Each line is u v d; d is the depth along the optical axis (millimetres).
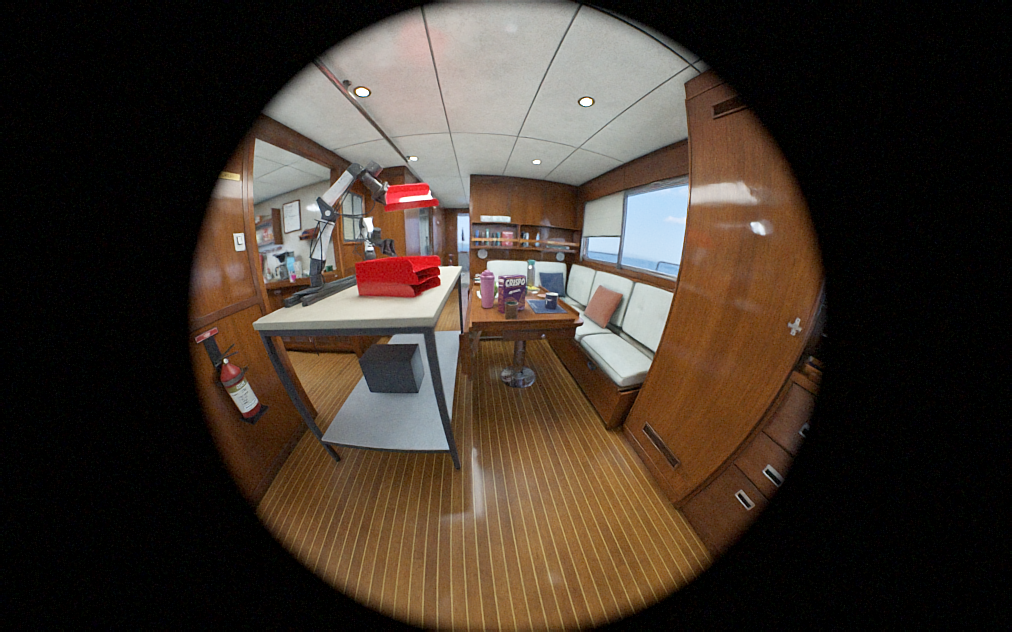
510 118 968
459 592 329
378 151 1209
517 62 491
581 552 473
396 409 970
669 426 706
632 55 334
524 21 276
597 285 1934
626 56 349
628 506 629
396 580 321
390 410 955
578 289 2307
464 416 1240
